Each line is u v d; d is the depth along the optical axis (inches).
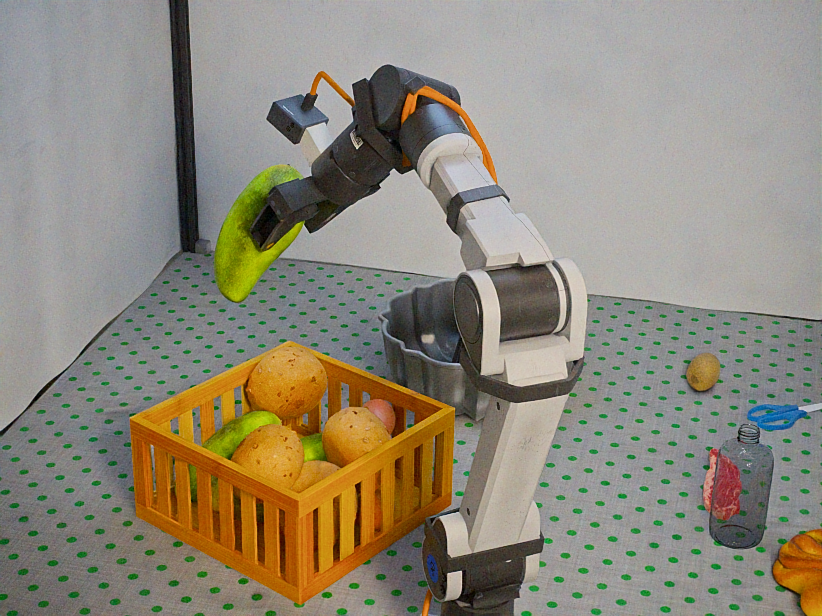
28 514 66.06
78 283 78.87
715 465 70.21
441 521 52.51
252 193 59.31
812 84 80.12
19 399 73.72
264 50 86.68
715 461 70.59
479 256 47.77
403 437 62.95
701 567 63.48
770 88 80.72
